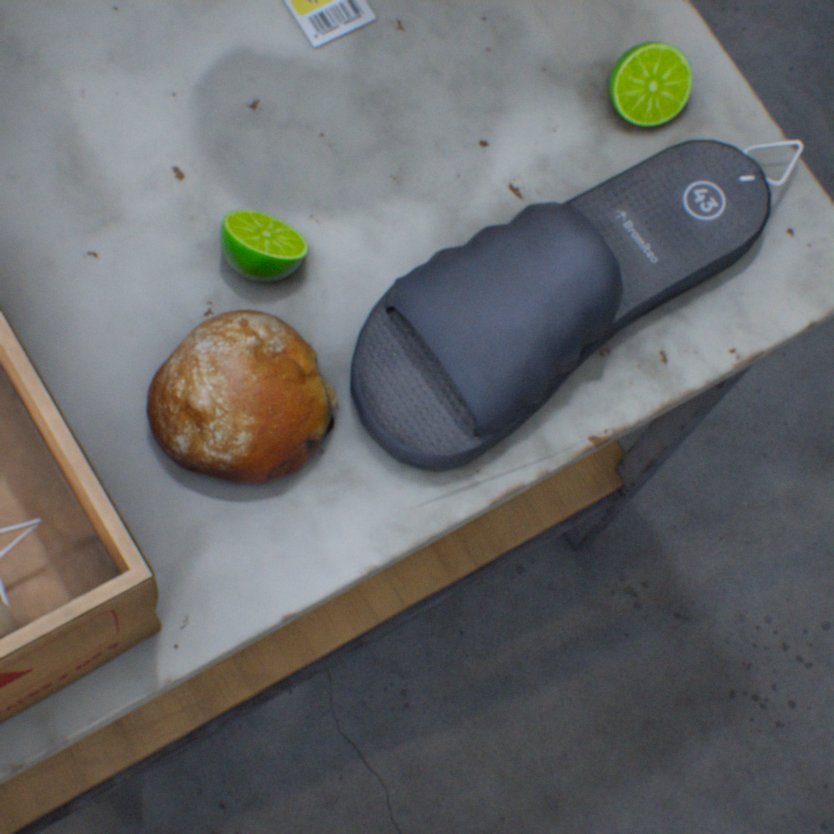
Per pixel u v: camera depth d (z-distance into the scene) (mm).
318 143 1016
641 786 1676
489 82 1041
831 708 1720
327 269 992
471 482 961
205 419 901
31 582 910
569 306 917
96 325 967
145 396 957
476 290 922
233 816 1627
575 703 1695
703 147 1009
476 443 941
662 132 1042
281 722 1659
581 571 1737
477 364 914
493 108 1035
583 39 1057
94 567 916
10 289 968
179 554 931
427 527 950
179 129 1009
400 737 1666
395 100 1030
